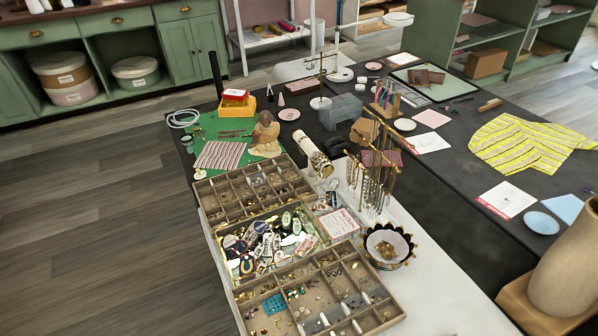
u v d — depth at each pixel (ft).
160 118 10.748
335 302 2.764
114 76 11.511
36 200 8.196
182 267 6.585
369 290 2.829
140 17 10.070
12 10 9.379
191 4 10.445
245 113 4.937
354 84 5.573
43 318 5.962
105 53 11.901
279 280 2.919
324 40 15.029
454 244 3.152
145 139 9.912
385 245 3.059
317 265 2.963
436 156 4.103
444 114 4.779
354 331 2.586
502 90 11.029
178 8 10.356
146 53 12.451
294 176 3.921
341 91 5.419
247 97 5.067
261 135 4.080
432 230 3.282
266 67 13.224
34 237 7.338
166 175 8.659
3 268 6.784
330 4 14.477
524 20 10.285
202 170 4.093
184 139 4.250
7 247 7.172
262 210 3.557
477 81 10.745
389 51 13.794
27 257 6.953
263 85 12.110
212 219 3.473
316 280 2.920
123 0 9.789
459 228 3.286
